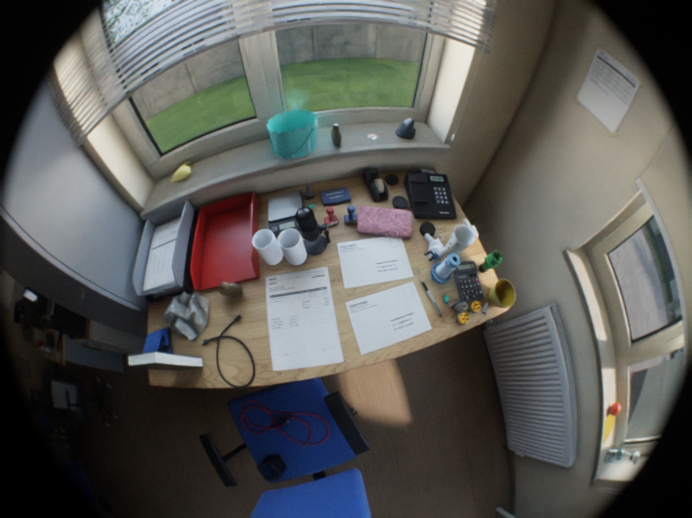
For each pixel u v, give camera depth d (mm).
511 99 542
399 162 844
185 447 806
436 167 909
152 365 332
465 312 606
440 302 622
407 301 622
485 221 1106
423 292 637
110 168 366
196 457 786
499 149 821
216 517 500
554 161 521
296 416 680
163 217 652
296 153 671
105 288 380
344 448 622
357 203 789
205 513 492
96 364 660
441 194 763
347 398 1109
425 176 778
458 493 712
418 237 727
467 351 1225
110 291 404
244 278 643
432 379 1153
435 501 704
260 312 600
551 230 641
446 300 615
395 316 602
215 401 1031
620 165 203
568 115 349
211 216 760
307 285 641
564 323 594
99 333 593
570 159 434
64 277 198
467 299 608
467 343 1249
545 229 676
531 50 289
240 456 864
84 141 197
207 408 998
